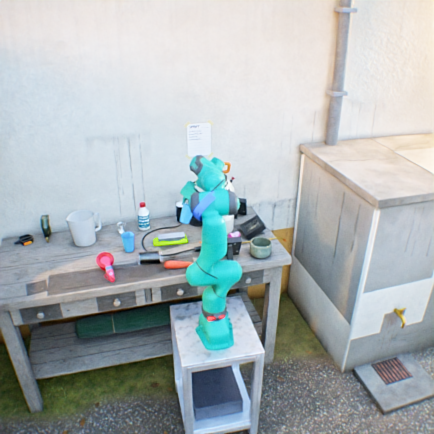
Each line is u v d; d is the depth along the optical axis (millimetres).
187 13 2253
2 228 2506
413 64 2792
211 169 1958
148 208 2728
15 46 2085
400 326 2629
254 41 2427
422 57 2786
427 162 2523
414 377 2588
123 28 2198
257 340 2028
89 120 2369
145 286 2156
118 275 2190
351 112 2828
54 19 2081
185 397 1990
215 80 2470
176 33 2286
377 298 2431
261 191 2912
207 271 1872
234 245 2289
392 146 2793
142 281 2148
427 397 2460
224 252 1856
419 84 2878
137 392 2553
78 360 2492
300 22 2448
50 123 2314
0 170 2349
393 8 2565
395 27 2629
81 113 2339
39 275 2180
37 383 2588
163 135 2535
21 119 2258
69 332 2700
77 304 2119
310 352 2849
